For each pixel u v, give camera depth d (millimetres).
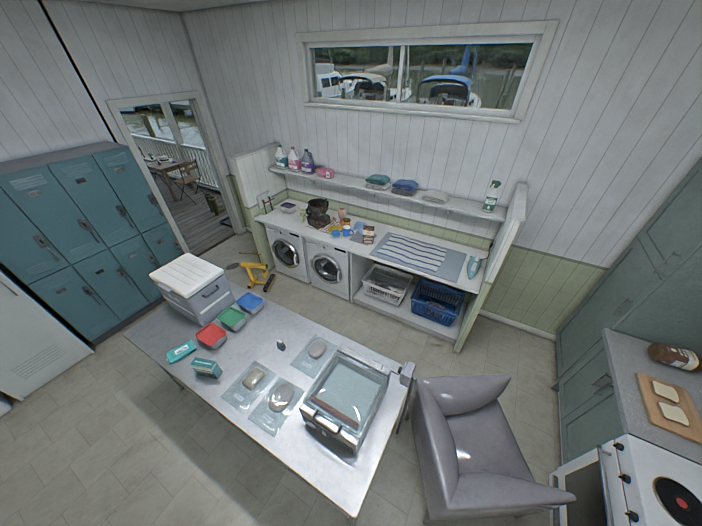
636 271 1837
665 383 1541
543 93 1807
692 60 1429
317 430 1390
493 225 2489
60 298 2412
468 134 2171
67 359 2564
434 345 2824
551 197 2128
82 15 2271
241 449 2080
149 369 2620
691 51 1414
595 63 1612
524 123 1950
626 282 1905
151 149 6469
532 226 2323
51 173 2117
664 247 1649
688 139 1595
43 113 2256
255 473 1958
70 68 2309
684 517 1096
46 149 2337
